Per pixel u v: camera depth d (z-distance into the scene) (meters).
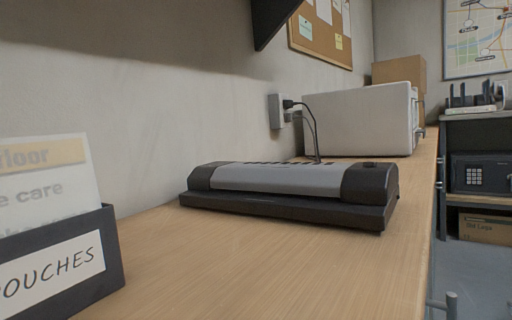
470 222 1.892
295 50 1.104
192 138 0.647
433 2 2.121
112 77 0.489
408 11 2.218
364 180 0.372
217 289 0.259
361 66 2.022
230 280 0.272
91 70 0.460
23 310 0.211
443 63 2.143
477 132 2.092
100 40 0.472
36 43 0.398
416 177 0.606
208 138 0.692
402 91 0.829
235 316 0.220
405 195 0.488
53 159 0.242
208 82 0.692
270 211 0.422
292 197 0.432
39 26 0.401
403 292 0.230
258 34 0.847
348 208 0.364
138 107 0.532
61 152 0.247
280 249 0.329
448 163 2.223
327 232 0.364
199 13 0.666
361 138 0.917
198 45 0.664
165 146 0.584
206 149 0.686
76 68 0.441
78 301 0.242
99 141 0.470
